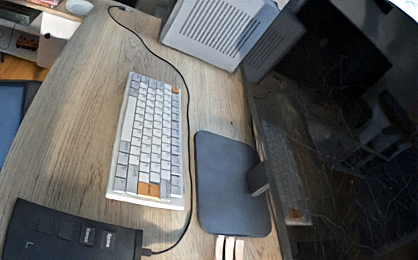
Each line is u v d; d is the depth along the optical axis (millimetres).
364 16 295
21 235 244
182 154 488
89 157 380
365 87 276
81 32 553
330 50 345
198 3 605
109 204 351
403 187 200
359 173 255
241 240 414
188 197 433
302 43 408
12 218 249
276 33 489
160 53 667
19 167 303
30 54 1127
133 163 395
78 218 304
